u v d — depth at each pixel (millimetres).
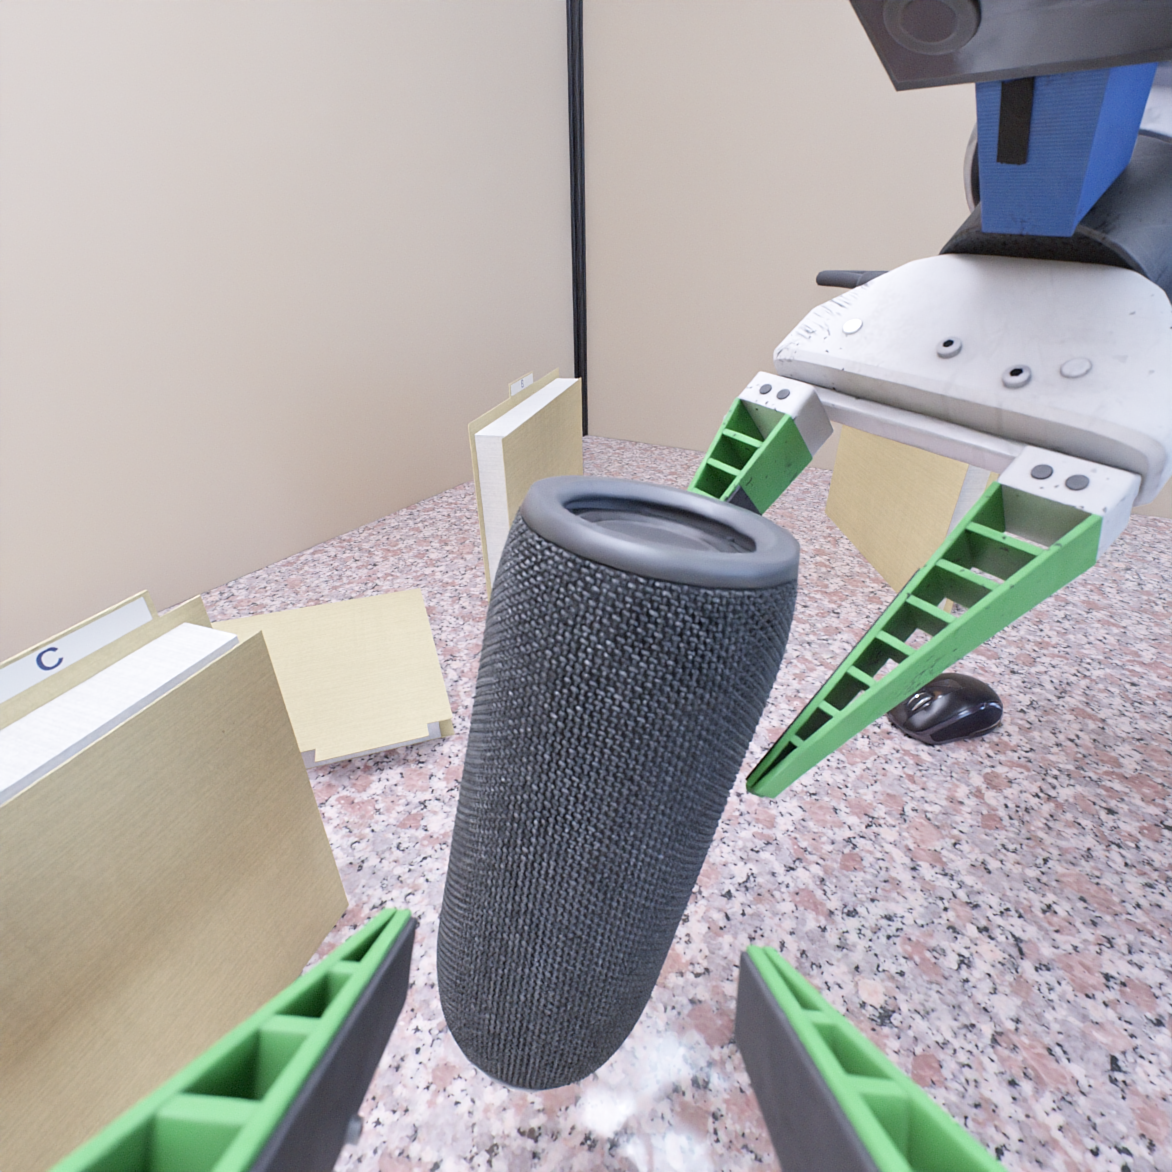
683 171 984
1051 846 392
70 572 601
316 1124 55
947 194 823
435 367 925
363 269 780
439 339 917
